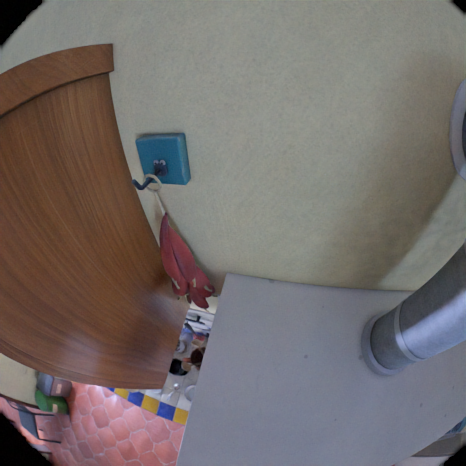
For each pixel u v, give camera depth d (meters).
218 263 0.401
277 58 0.135
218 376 0.259
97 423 0.762
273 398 0.231
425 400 0.150
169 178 0.239
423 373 0.204
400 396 0.185
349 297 0.371
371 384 0.225
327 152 0.199
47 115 0.090
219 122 0.196
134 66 0.145
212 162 0.236
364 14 0.070
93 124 0.162
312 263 0.347
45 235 0.125
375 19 0.069
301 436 0.171
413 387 0.189
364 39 0.094
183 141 0.209
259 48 0.129
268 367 0.274
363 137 0.174
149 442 0.811
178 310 0.536
